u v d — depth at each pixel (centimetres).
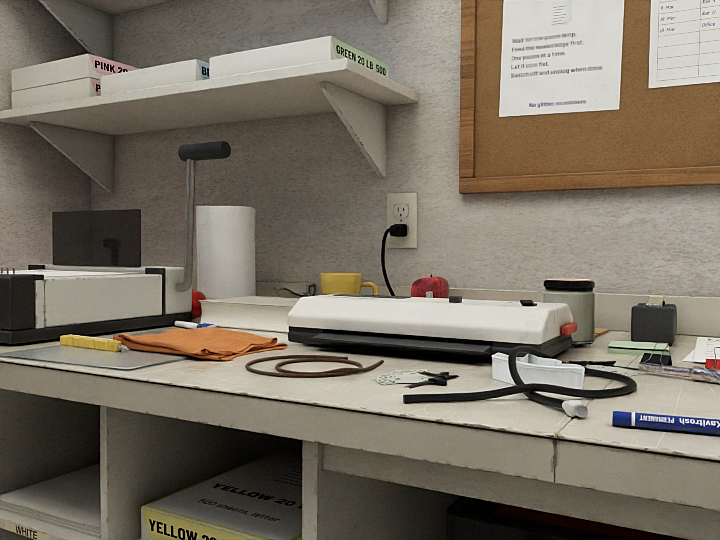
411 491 86.2
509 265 131.6
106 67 153.9
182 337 92.2
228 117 157.3
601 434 52.1
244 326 119.5
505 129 130.1
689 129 114.7
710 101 113.1
